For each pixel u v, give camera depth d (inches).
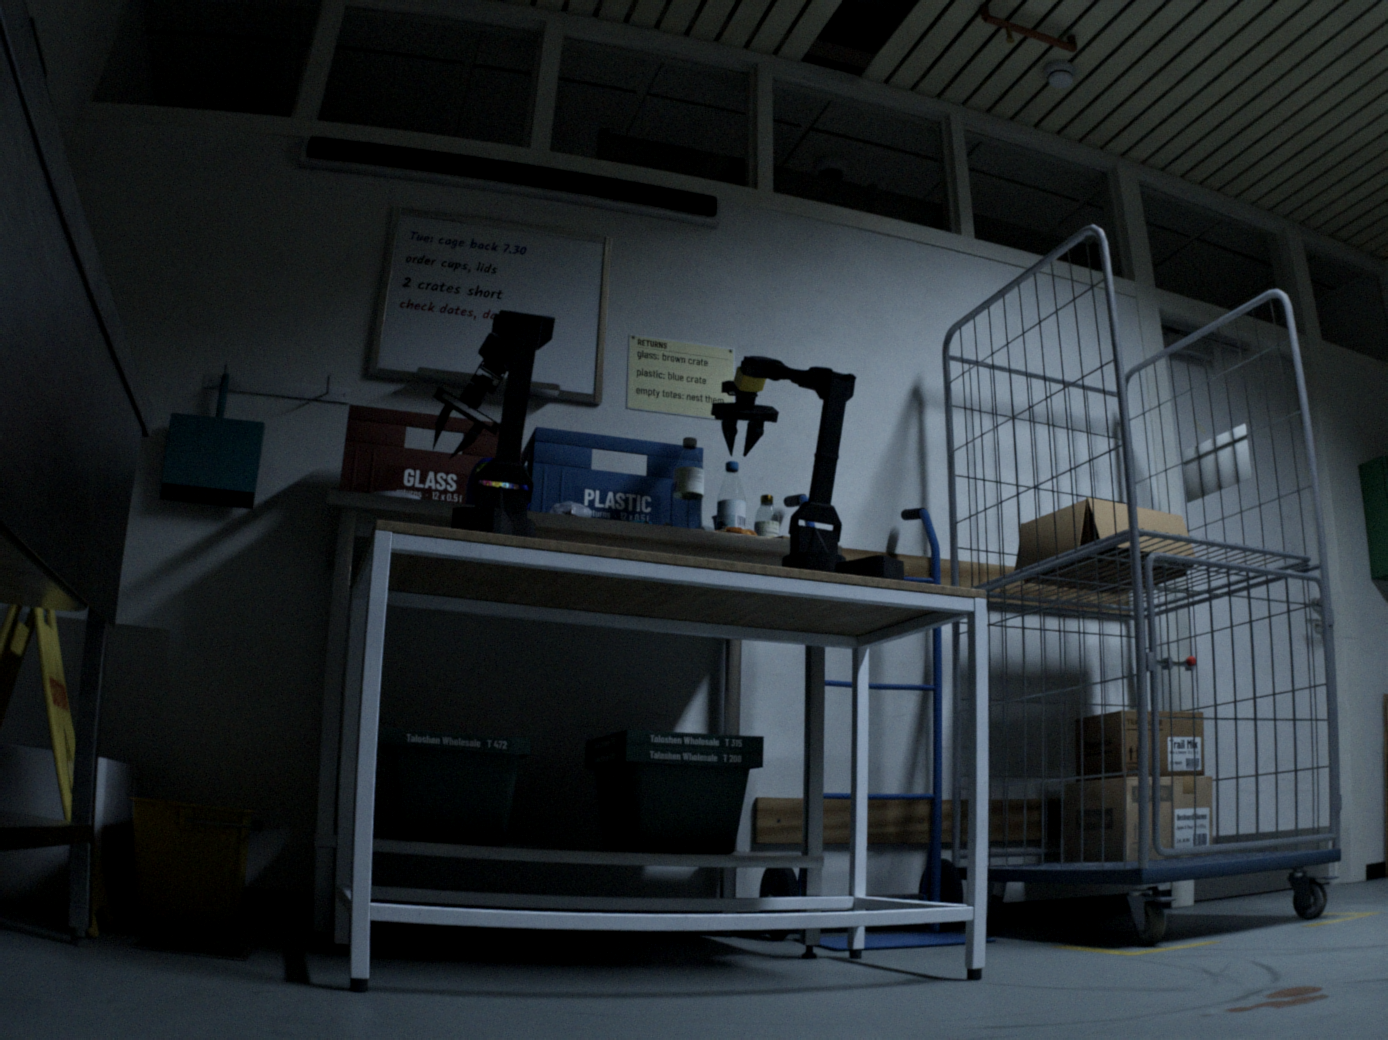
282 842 99.62
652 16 130.80
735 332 126.71
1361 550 152.65
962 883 119.74
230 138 113.56
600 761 100.39
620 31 131.97
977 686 78.17
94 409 54.32
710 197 126.69
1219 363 155.36
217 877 78.17
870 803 117.74
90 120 108.70
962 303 137.71
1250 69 129.35
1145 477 140.80
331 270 113.92
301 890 99.09
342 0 122.96
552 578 77.10
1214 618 143.82
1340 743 144.61
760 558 96.09
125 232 107.58
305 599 105.69
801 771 117.12
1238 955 74.88
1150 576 94.04
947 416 127.34
